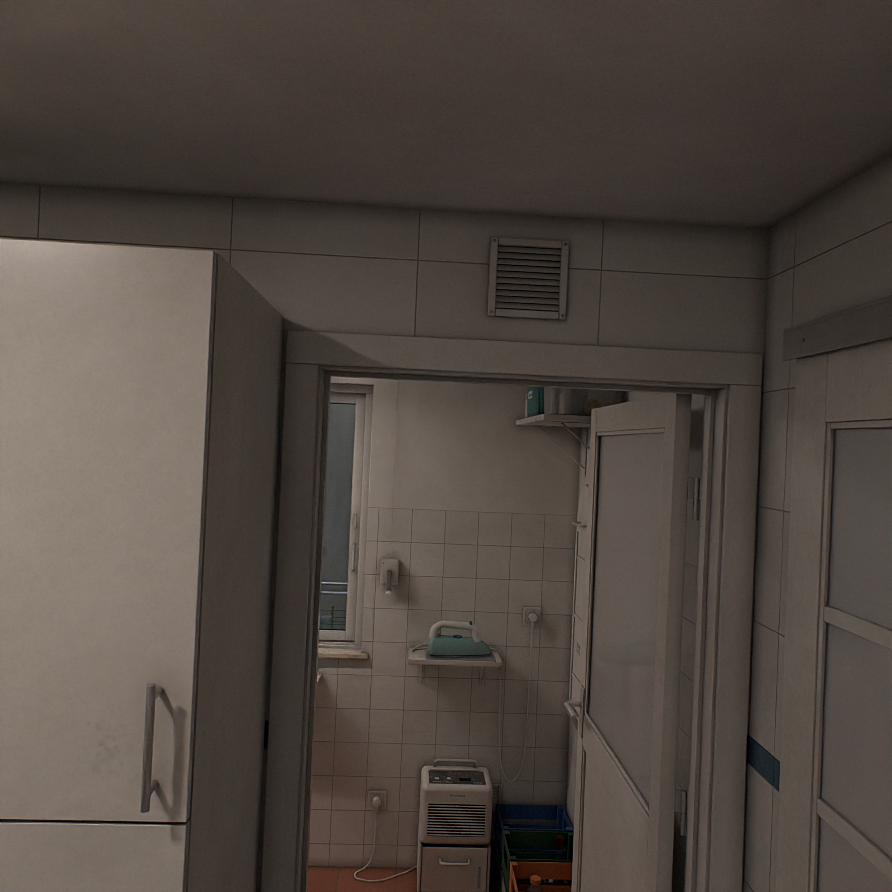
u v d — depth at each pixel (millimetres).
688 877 1772
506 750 3510
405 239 1680
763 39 950
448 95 1136
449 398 3507
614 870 2233
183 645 1083
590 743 2531
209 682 1166
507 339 1689
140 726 1080
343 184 1549
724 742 1696
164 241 1657
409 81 1098
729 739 1696
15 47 1056
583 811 2629
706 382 1698
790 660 1429
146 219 1656
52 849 1074
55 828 1075
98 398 1080
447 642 3346
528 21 932
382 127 1262
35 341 1076
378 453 3491
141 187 1628
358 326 1675
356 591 3586
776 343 1658
